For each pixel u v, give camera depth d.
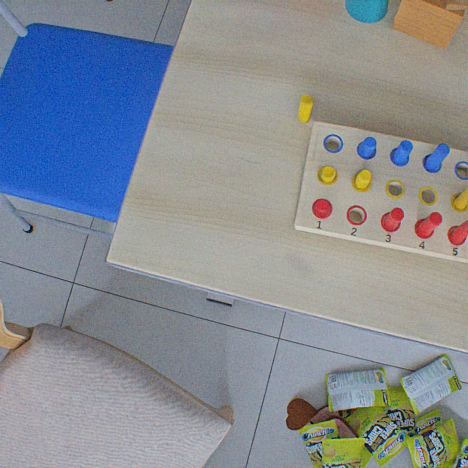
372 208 0.850
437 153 0.807
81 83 1.255
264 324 1.575
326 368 1.542
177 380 1.547
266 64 0.939
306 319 1.575
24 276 1.625
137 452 1.030
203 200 0.888
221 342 1.567
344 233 0.842
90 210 1.189
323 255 0.863
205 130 0.915
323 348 1.555
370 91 0.923
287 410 1.510
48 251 1.640
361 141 0.874
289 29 0.953
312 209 0.852
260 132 0.911
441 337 0.829
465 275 0.849
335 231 0.843
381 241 0.838
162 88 0.935
